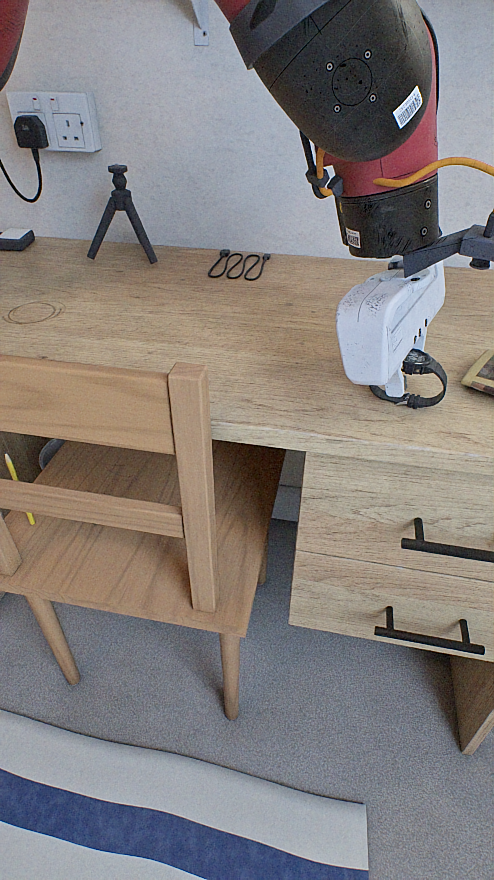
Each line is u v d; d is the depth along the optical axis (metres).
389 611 0.663
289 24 0.252
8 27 0.534
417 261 0.444
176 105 0.840
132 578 0.707
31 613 1.156
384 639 0.720
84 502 0.580
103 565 0.725
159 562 0.730
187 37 0.780
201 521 0.551
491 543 0.563
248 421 0.516
